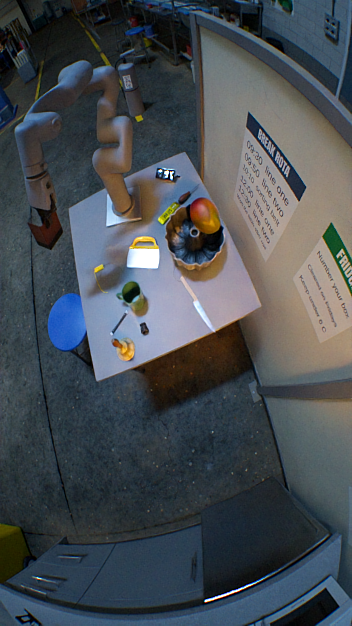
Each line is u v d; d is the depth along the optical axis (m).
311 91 0.282
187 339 0.850
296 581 0.303
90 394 1.600
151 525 1.216
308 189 0.441
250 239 0.894
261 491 1.016
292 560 0.393
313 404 0.654
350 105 1.655
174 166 1.123
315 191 0.417
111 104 0.740
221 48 0.502
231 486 1.194
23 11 8.152
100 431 1.501
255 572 0.451
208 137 0.927
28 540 1.288
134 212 1.067
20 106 3.737
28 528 1.330
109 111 0.747
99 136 0.790
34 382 1.729
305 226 0.504
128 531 1.227
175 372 1.516
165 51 3.066
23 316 1.953
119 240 1.054
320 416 0.608
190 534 0.976
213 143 0.903
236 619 0.301
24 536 1.305
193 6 1.939
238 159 0.746
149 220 1.050
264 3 1.883
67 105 0.604
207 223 0.817
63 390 1.654
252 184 0.717
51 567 0.825
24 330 1.904
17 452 1.570
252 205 0.774
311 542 0.409
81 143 2.550
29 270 2.100
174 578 0.642
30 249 2.184
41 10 8.997
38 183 0.579
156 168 1.145
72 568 0.830
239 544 0.673
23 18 8.859
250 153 0.648
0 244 2.356
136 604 0.507
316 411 0.636
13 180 2.717
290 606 0.230
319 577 0.259
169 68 2.784
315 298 0.543
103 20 5.251
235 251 0.908
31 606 0.413
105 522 1.276
